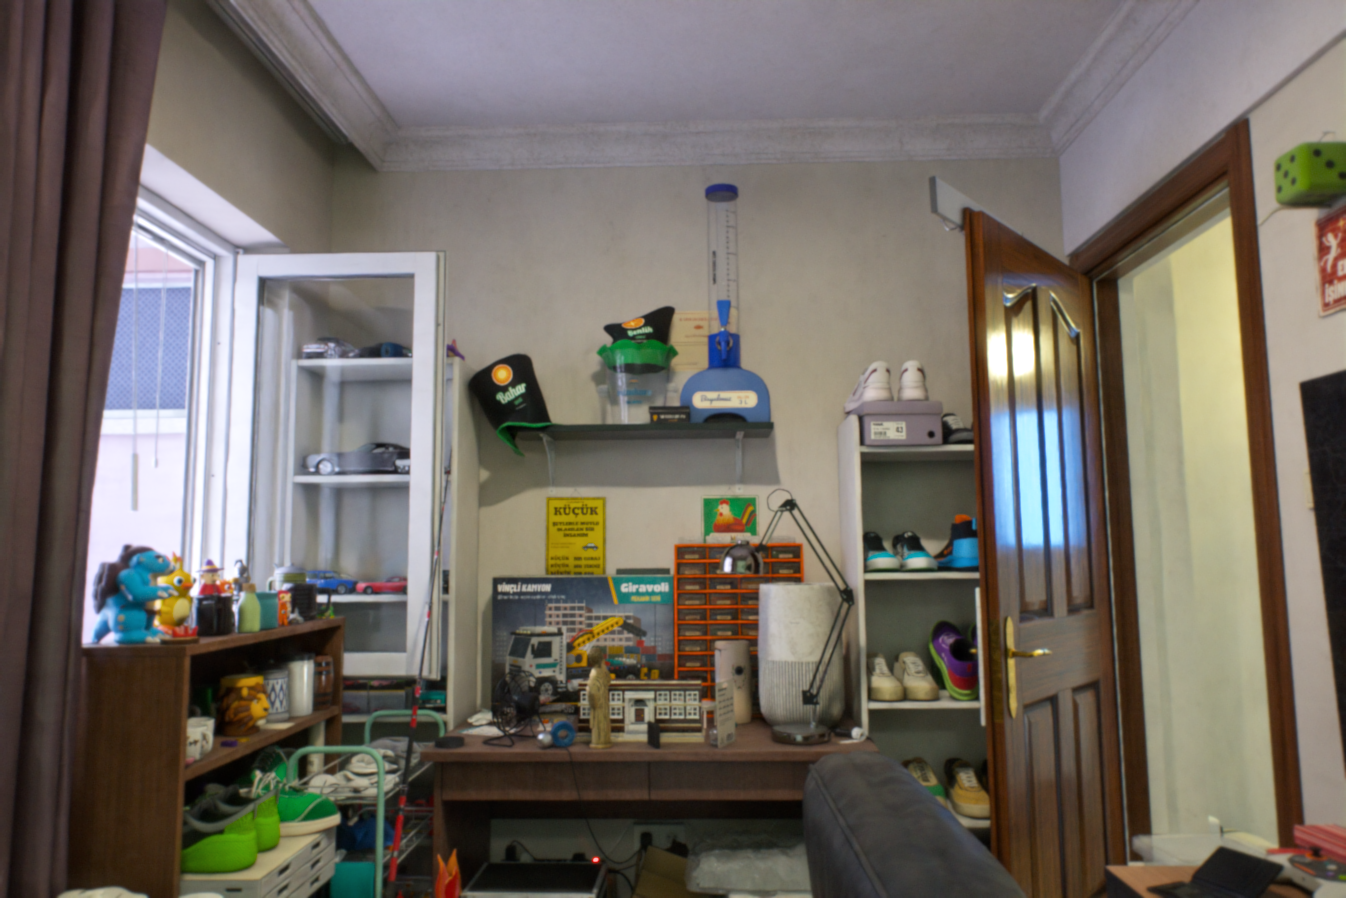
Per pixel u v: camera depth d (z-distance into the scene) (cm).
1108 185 280.2
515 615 294.7
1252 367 208.9
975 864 52.4
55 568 170.0
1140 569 294.0
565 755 239.1
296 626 231.0
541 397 297.8
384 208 324.4
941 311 314.2
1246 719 321.8
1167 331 309.1
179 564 210.7
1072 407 278.9
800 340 314.7
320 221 315.2
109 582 186.1
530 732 264.7
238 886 179.4
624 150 320.8
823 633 264.2
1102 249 286.3
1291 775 197.5
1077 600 270.4
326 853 210.6
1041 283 267.0
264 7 235.3
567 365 316.3
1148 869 153.7
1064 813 248.8
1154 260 285.4
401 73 281.0
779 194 320.4
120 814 179.1
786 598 265.6
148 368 408.9
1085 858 258.5
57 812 167.7
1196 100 229.9
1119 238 274.6
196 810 185.3
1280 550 200.8
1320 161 177.0
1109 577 293.3
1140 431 298.7
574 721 281.3
